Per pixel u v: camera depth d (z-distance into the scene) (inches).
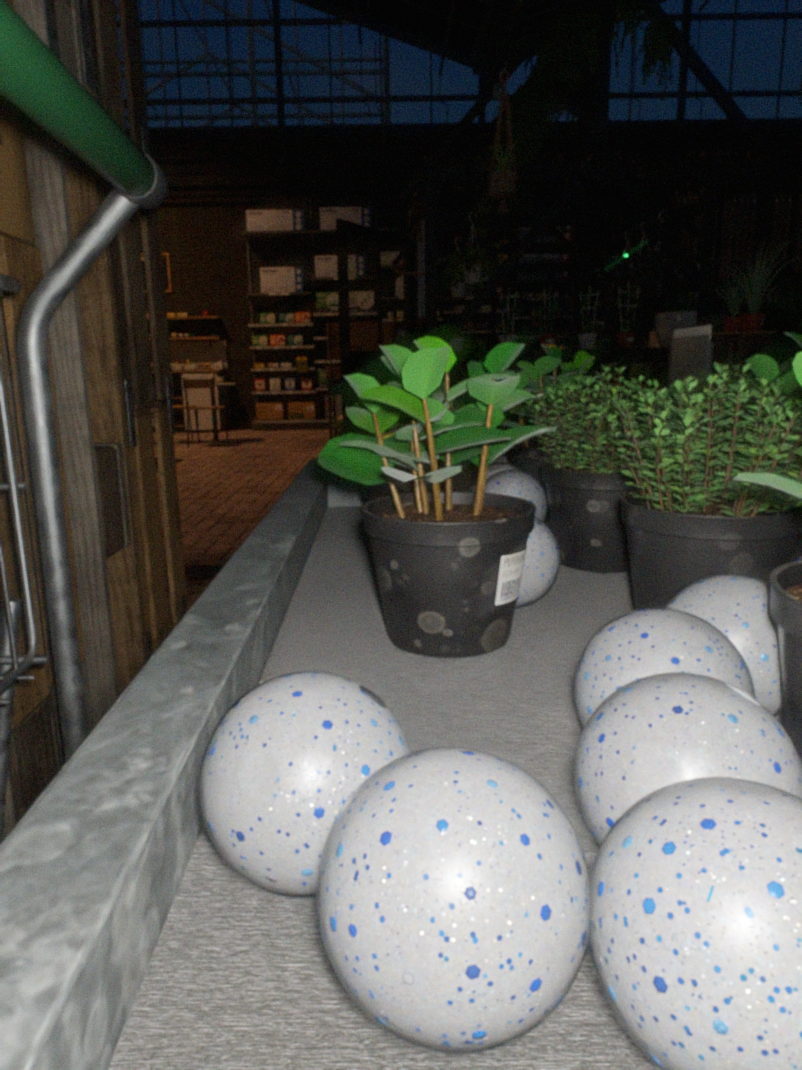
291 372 444.06
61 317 33.81
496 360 16.72
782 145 426.69
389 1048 7.14
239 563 16.22
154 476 47.78
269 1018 7.50
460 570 15.96
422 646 16.83
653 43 161.34
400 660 16.69
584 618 19.25
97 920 5.67
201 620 12.52
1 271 29.64
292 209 426.10
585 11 162.07
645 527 16.80
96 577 36.49
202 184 426.06
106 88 40.75
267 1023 7.44
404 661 16.63
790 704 10.82
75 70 34.63
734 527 15.64
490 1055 7.05
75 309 33.92
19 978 5.13
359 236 201.34
